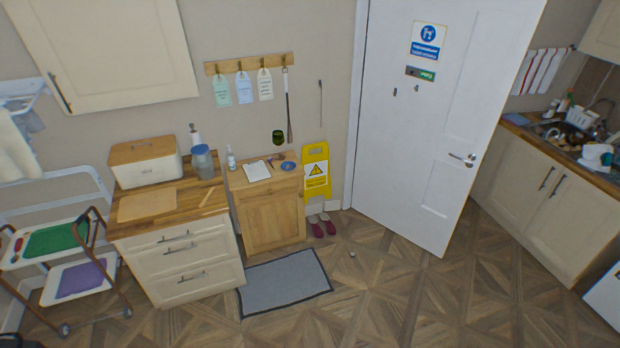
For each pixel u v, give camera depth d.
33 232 1.881
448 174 2.167
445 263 2.553
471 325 2.173
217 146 2.205
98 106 1.498
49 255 1.777
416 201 2.450
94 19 1.303
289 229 2.532
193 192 1.876
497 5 1.511
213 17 1.725
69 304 2.292
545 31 2.201
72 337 2.116
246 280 2.431
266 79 1.989
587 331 2.142
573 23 2.195
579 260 2.183
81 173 1.992
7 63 1.542
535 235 2.469
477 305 2.283
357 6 1.901
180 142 2.094
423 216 2.479
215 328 2.159
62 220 1.952
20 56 1.543
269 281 2.426
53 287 2.045
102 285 2.055
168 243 1.811
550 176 2.247
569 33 2.237
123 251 1.735
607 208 1.954
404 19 1.829
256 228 2.395
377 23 1.948
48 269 2.130
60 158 1.894
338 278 2.451
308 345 2.075
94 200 2.133
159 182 1.944
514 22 1.516
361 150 2.567
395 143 2.309
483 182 2.861
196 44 1.776
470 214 2.961
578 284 2.409
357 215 2.953
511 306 2.277
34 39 1.271
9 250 1.794
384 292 2.360
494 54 1.636
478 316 2.221
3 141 1.410
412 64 1.930
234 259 2.090
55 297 1.988
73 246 1.821
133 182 1.884
